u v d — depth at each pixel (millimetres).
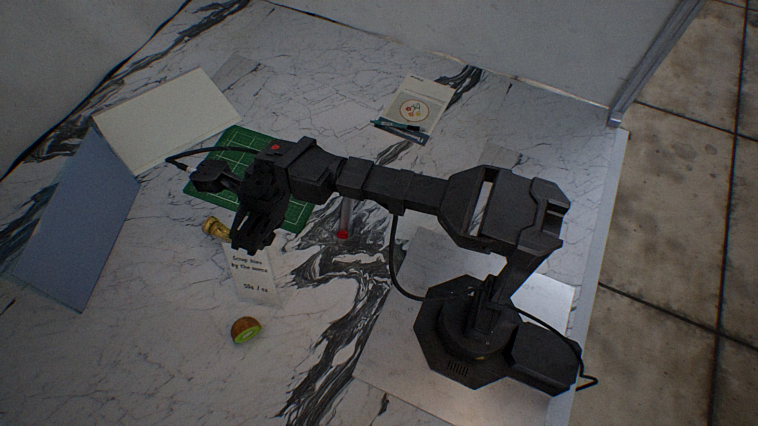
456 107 1161
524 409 791
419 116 1141
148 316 875
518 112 1155
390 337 851
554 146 1100
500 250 483
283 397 804
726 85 2434
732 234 1971
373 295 902
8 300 888
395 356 834
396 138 1107
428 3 1141
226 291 903
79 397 800
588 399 1623
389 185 533
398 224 985
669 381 1657
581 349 791
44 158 1064
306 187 540
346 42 1282
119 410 790
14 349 841
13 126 1026
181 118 1122
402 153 1084
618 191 2079
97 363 830
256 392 808
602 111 1160
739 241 1954
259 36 1290
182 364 831
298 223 981
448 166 1066
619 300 1813
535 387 801
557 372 771
